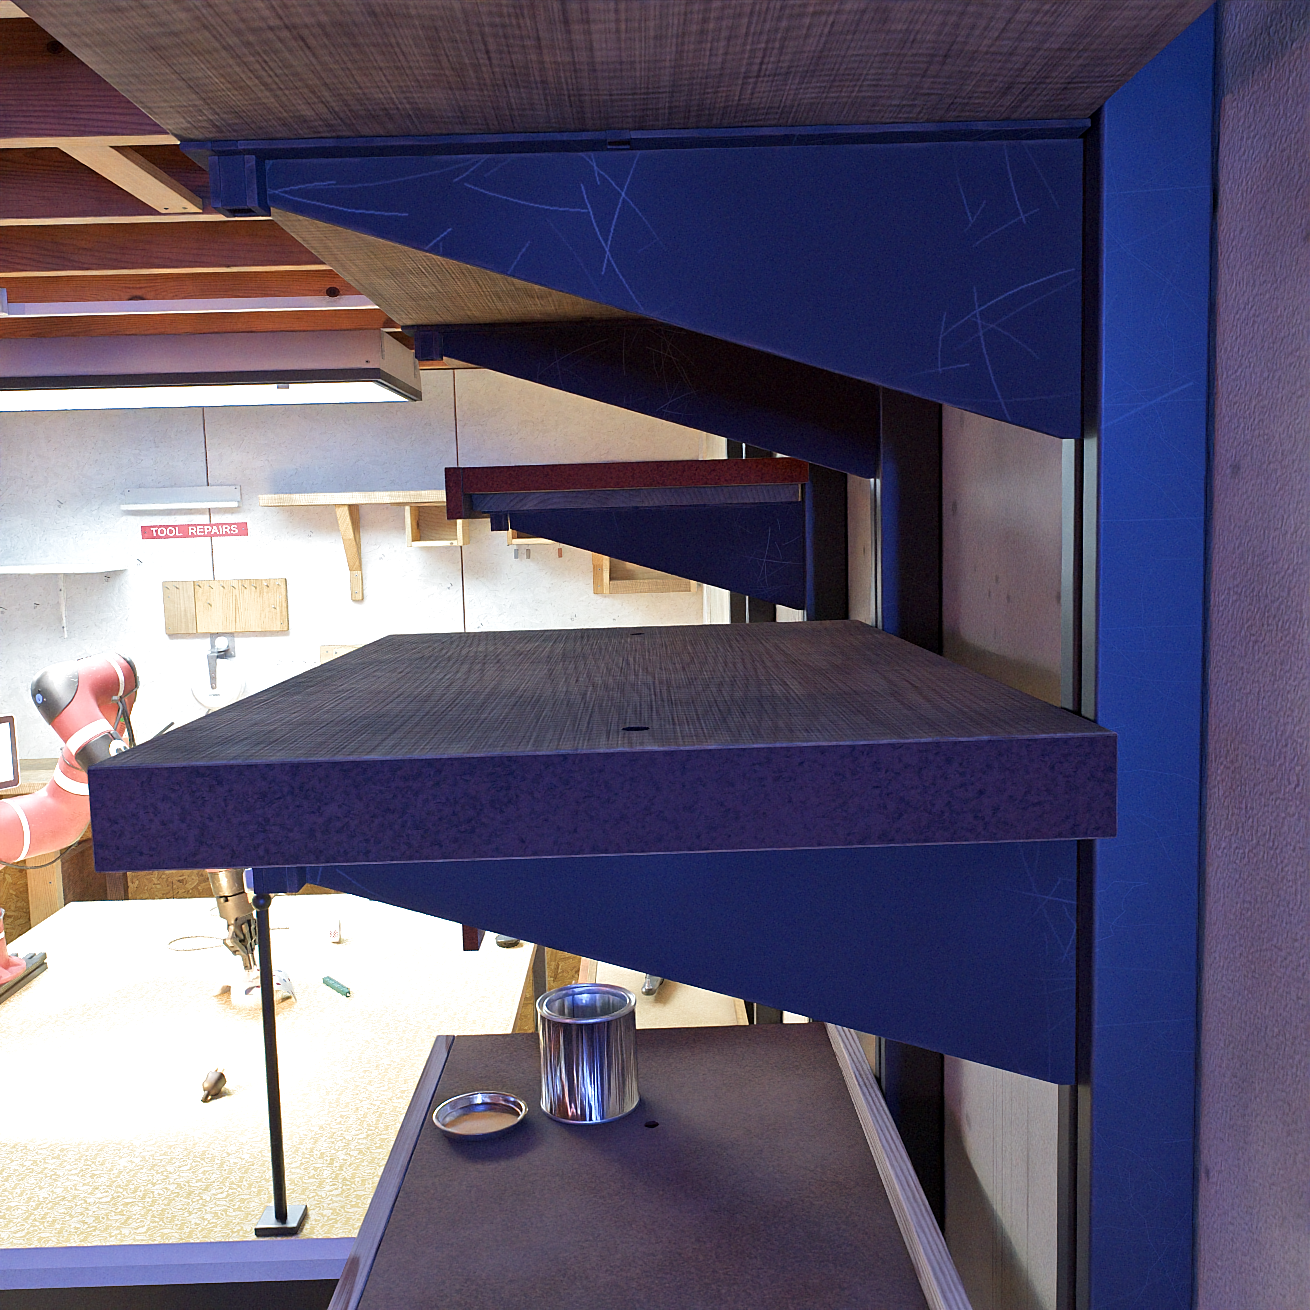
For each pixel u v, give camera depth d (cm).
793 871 49.1
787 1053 104.5
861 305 46.9
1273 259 41.5
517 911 49.1
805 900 49.2
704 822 43.9
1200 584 46.3
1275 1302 43.4
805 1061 102.9
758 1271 74.3
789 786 43.8
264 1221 180.9
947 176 46.4
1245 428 43.7
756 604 198.4
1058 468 63.3
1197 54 44.3
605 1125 93.0
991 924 49.4
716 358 87.8
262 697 60.4
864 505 118.1
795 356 47.0
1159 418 45.6
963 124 44.9
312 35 35.5
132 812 43.5
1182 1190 48.8
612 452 408.9
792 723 47.8
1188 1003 48.0
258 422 406.0
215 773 43.4
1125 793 47.1
